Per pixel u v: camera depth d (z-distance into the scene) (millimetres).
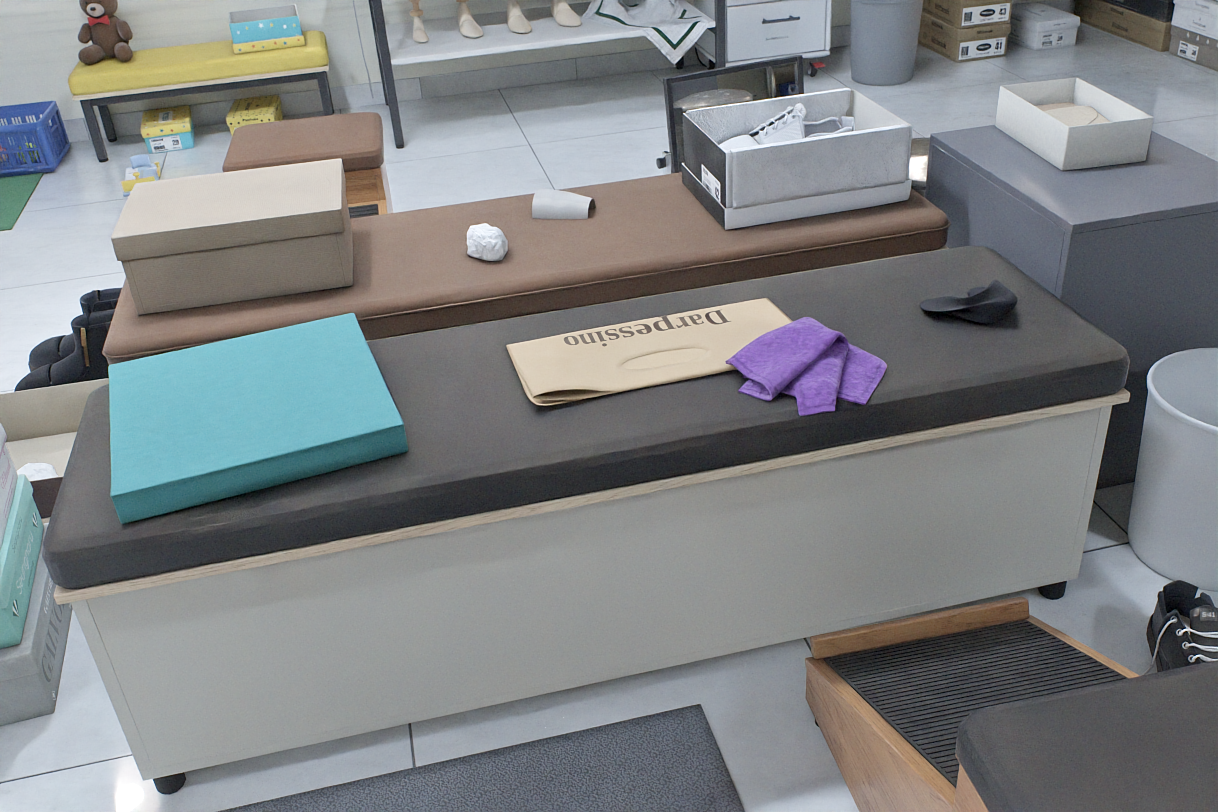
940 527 1627
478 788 1519
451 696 1570
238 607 1413
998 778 1008
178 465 1333
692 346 1588
